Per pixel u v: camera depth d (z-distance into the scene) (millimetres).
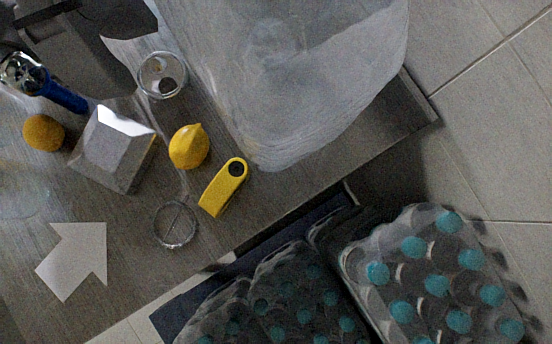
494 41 302
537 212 373
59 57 306
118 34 376
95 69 307
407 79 443
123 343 1210
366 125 516
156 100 491
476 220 516
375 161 777
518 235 432
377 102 521
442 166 522
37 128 447
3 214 480
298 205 498
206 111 510
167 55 494
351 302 812
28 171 489
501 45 297
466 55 346
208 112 510
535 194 362
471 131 411
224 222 491
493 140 382
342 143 511
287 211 496
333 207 1164
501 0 269
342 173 506
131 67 514
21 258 473
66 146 496
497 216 456
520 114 322
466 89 377
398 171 692
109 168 453
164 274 479
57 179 490
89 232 481
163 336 1092
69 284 471
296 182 502
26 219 481
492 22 292
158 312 1101
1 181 486
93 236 481
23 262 473
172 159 462
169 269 480
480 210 489
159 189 494
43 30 287
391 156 680
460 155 461
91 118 470
